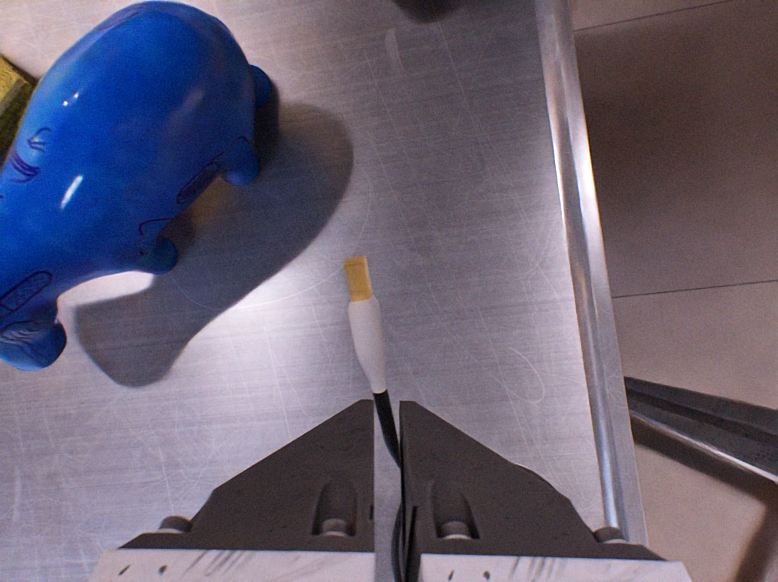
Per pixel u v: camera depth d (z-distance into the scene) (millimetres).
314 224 286
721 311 1028
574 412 255
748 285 1025
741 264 1031
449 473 108
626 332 1052
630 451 235
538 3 276
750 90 1059
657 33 1100
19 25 330
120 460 291
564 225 264
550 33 270
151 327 296
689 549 998
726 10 1082
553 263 263
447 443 121
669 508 1010
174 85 206
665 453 1020
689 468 1011
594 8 1127
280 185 291
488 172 273
